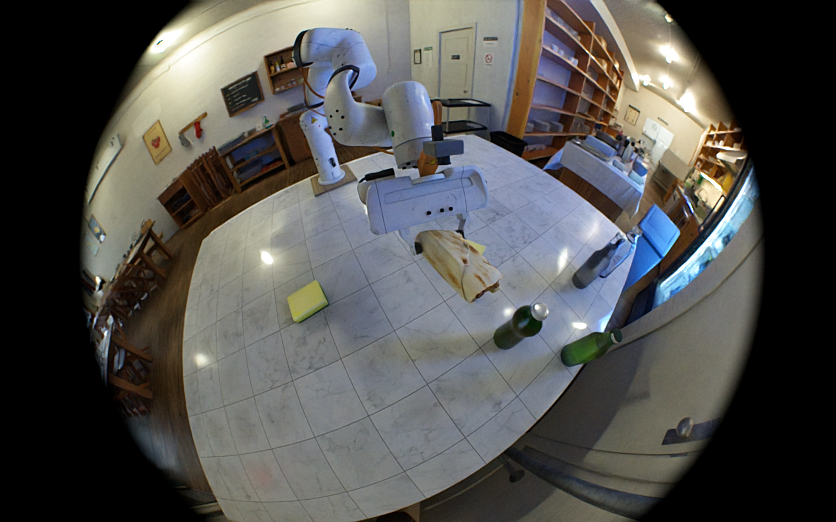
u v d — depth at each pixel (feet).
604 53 4.251
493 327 1.250
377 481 0.620
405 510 1.086
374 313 1.330
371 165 2.726
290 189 2.460
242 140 6.607
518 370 1.049
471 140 3.427
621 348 2.256
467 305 1.362
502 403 0.927
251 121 6.929
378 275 1.529
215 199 7.243
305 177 8.271
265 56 4.410
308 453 0.681
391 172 0.864
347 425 0.848
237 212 6.964
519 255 1.636
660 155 13.929
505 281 1.476
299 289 1.437
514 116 6.446
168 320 3.148
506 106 6.471
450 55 6.851
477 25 4.494
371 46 7.397
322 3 3.739
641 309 2.999
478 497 1.307
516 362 1.084
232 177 7.270
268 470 0.505
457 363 1.111
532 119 7.730
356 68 0.730
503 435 0.794
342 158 9.310
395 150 0.839
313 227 1.900
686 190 3.420
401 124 0.756
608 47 3.989
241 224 2.030
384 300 1.394
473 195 0.966
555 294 1.378
